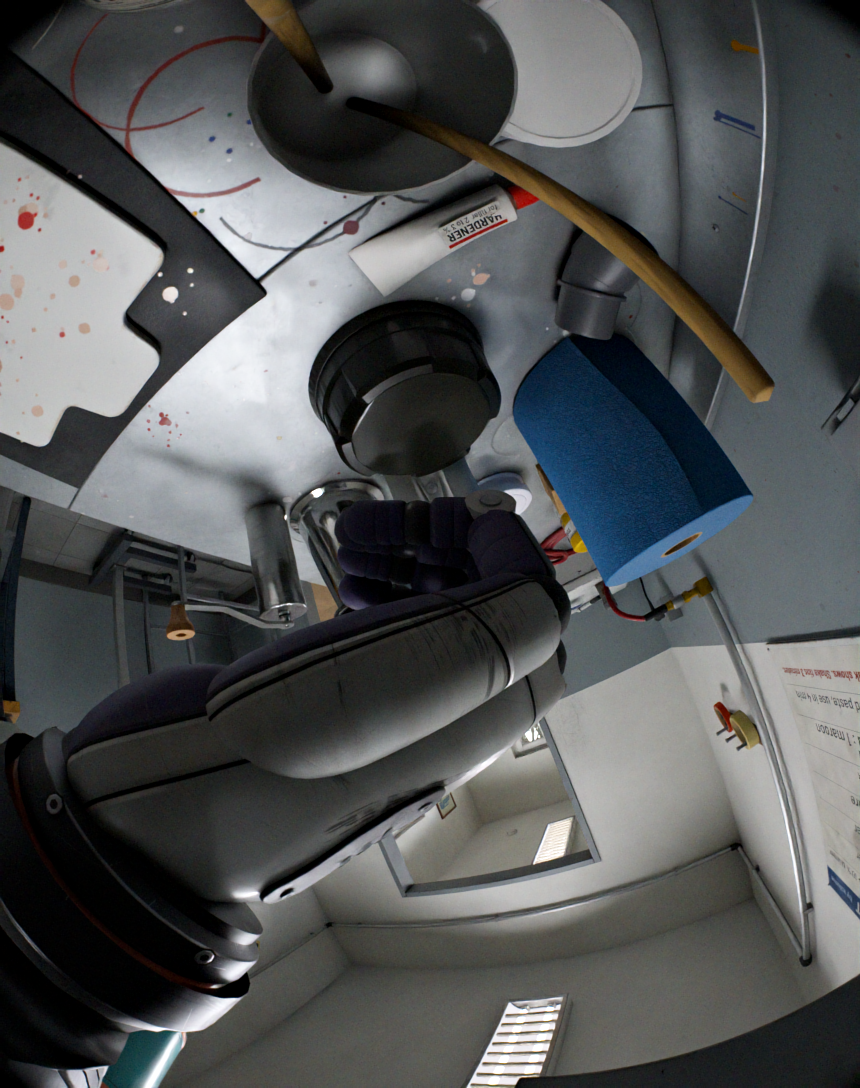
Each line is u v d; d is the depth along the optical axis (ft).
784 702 1.672
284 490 1.298
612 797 4.614
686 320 0.232
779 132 0.238
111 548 4.927
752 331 0.841
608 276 0.708
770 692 1.861
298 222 0.543
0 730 0.712
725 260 0.663
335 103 0.328
